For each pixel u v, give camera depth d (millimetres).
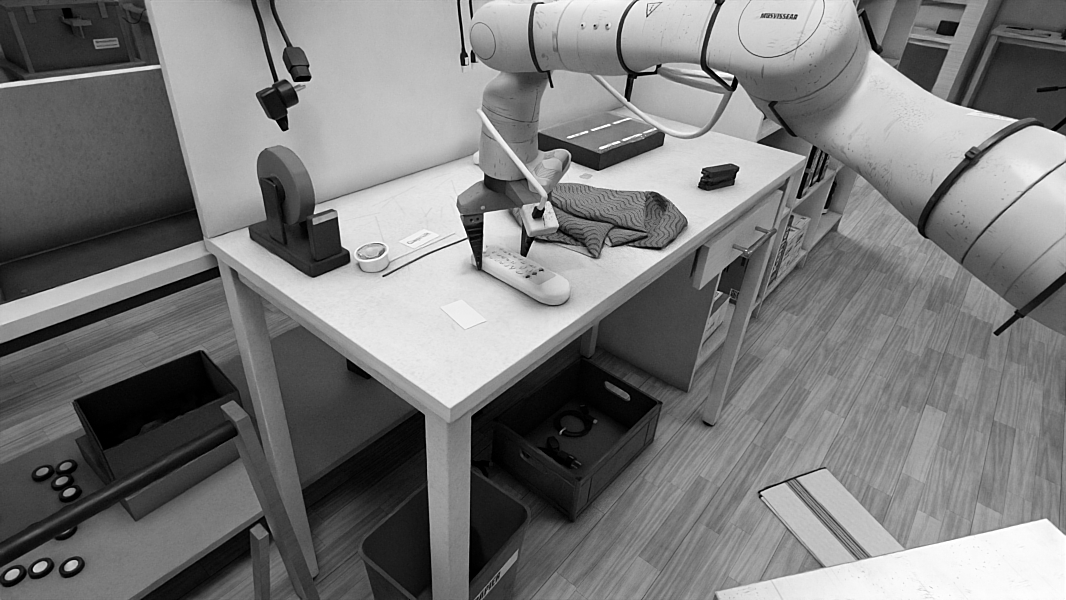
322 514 1543
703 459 1793
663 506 1639
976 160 357
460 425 695
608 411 1904
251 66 863
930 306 2646
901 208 413
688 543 1545
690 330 1935
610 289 870
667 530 1574
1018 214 335
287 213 856
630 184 1222
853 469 1800
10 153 781
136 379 1388
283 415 1122
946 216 370
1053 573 545
